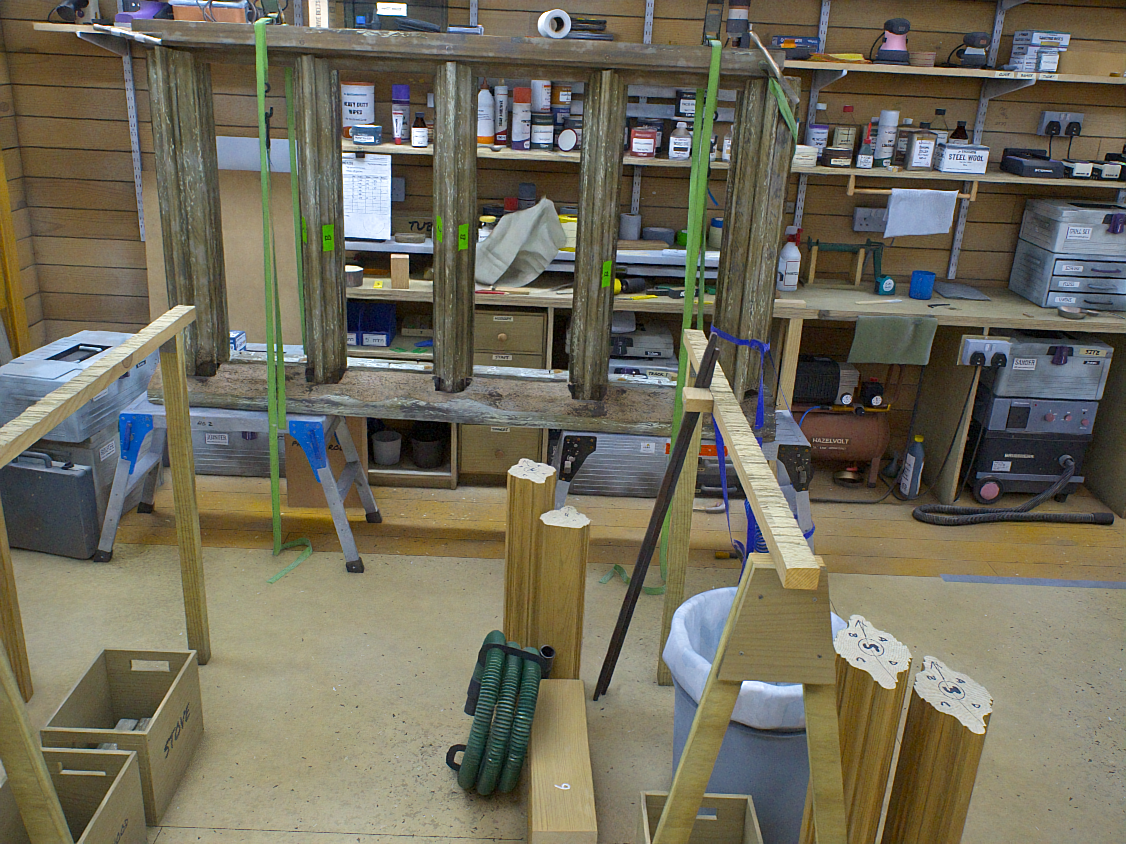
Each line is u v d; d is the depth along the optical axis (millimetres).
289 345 3885
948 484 3773
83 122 3749
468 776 2115
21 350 3808
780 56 2613
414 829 2142
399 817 2172
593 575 3197
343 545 3122
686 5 3605
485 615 2947
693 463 2435
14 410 3128
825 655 1453
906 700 2653
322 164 2844
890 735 1638
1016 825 2237
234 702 2514
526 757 2373
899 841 1756
